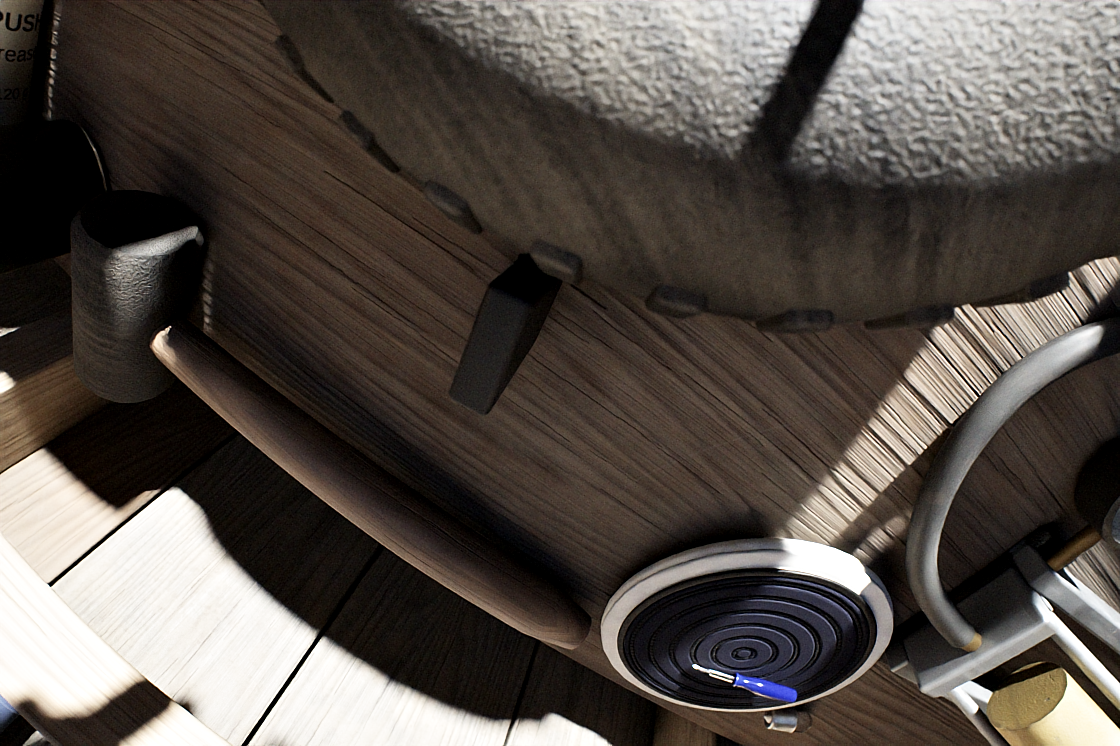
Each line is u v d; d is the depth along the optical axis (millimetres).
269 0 78
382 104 80
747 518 180
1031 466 127
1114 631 118
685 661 207
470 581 203
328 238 181
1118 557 124
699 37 57
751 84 57
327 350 209
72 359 234
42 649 135
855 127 54
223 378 193
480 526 230
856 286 69
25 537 202
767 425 159
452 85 69
